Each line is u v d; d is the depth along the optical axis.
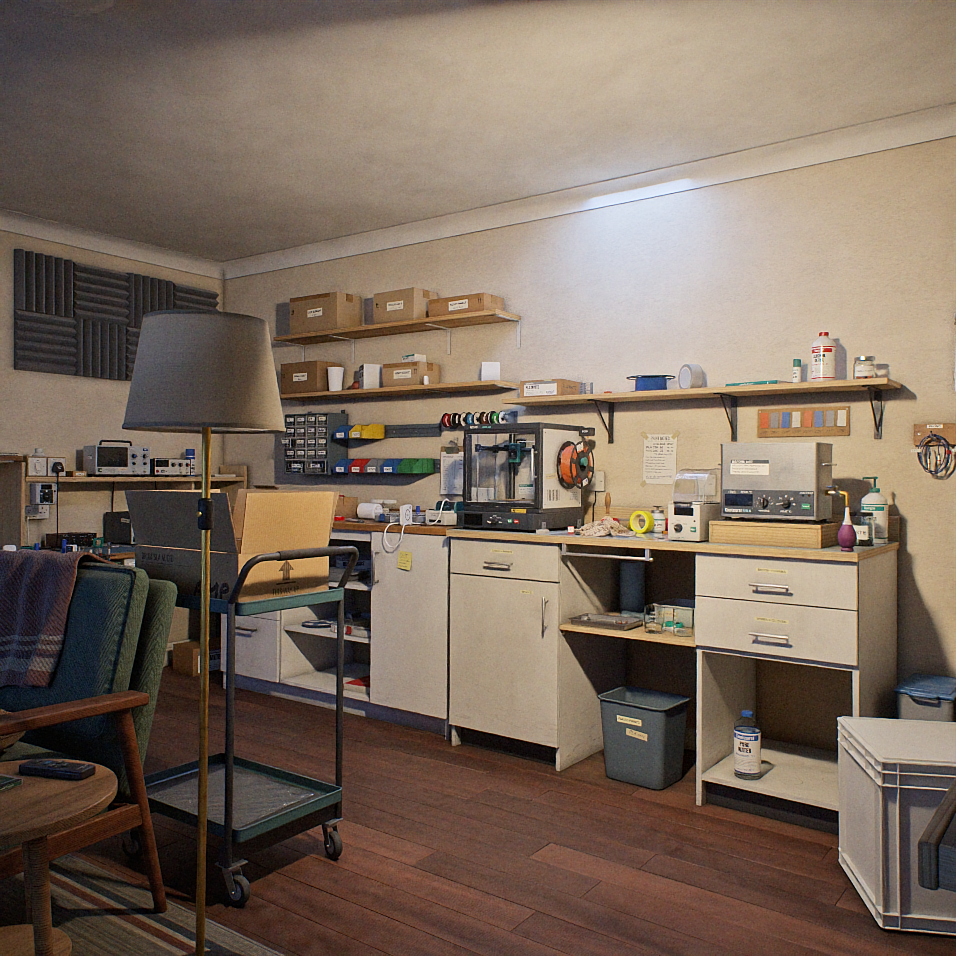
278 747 3.644
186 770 2.832
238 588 2.290
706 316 3.631
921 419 3.164
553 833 2.795
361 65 2.764
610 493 3.888
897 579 3.208
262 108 3.096
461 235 4.379
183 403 1.787
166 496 2.482
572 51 2.663
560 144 3.403
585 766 3.432
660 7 2.417
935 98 3.001
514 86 2.901
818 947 2.154
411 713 3.934
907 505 3.189
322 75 2.836
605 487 3.903
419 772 3.347
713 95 2.967
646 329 3.789
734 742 3.024
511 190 3.953
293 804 2.565
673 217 3.719
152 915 2.269
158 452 5.109
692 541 3.101
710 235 3.623
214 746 3.655
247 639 4.487
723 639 2.971
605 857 2.627
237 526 2.880
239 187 3.950
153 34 2.592
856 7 2.423
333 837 2.592
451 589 3.655
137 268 4.997
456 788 3.182
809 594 2.807
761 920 2.276
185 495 2.431
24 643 2.389
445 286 4.438
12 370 4.446
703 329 3.639
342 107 3.078
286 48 2.661
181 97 3.017
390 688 3.915
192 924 2.224
